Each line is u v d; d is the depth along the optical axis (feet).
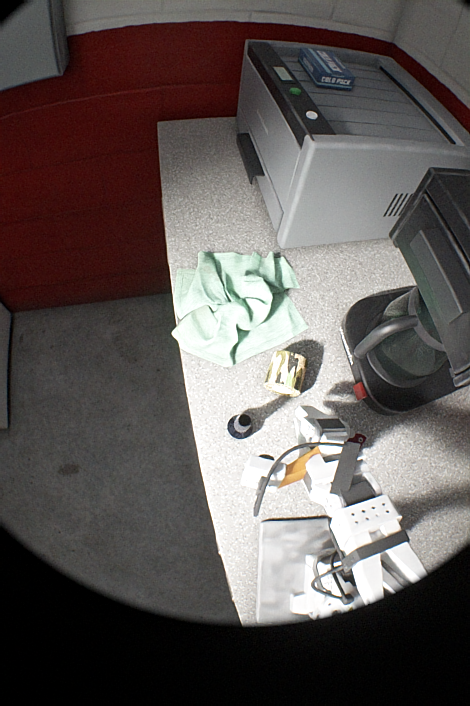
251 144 2.251
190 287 1.761
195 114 2.774
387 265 2.099
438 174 0.987
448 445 1.494
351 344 1.655
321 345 1.761
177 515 3.509
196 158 2.443
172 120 2.770
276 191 1.947
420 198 1.074
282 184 1.832
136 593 2.784
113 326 4.786
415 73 2.264
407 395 1.521
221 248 2.025
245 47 2.098
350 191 1.709
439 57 1.943
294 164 1.622
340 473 0.912
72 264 4.073
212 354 1.667
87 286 4.552
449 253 0.951
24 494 3.254
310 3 2.041
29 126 2.371
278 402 1.577
